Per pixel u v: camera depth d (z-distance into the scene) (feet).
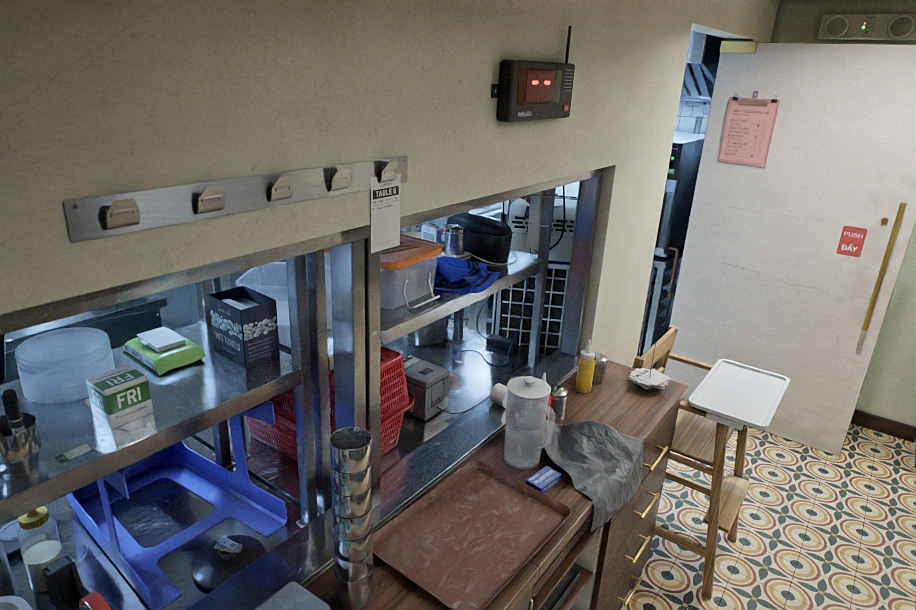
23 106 2.099
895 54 8.615
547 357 7.234
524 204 7.937
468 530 4.524
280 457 5.589
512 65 4.249
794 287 10.194
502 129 4.545
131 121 2.398
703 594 7.574
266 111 2.879
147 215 2.537
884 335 10.928
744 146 10.050
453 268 6.243
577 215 6.775
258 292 4.369
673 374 11.899
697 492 9.477
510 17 4.273
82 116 2.254
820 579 7.926
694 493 9.451
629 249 7.491
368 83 3.354
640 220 7.552
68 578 3.929
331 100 3.176
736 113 9.991
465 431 5.696
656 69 6.730
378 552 4.284
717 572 7.963
